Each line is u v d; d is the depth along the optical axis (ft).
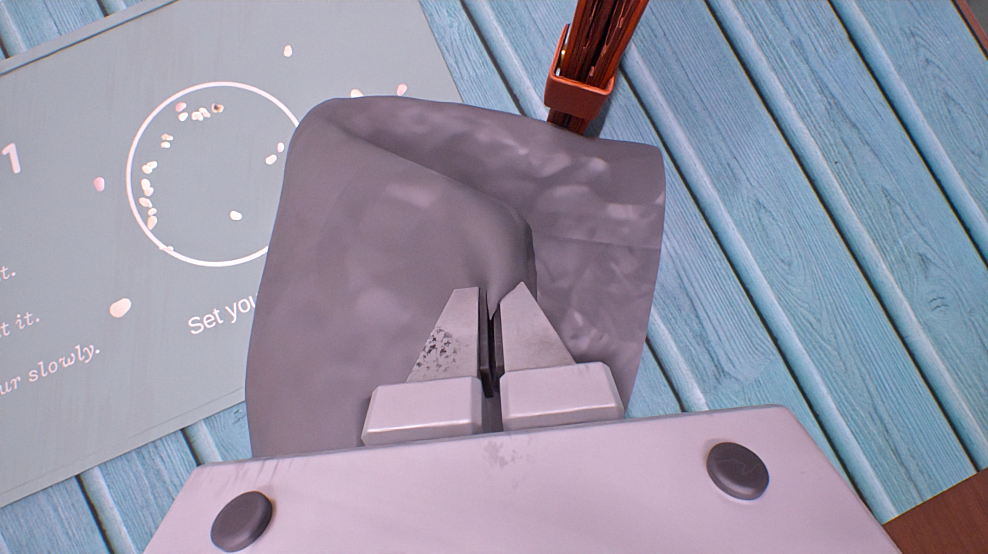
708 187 0.608
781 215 0.605
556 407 0.204
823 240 0.603
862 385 0.591
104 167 0.606
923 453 0.585
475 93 0.619
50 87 0.613
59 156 0.608
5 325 0.594
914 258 0.600
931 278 0.598
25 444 0.585
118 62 0.615
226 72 0.612
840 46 0.618
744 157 0.610
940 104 0.612
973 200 0.604
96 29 0.613
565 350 0.251
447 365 0.251
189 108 0.610
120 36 0.617
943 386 0.590
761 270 0.601
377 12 0.615
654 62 0.619
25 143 0.609
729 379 0.593
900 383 0.591
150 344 0.592
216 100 0.610
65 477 0.579
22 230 0.602
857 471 0.585
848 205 0.605
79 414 0.587
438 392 0.220
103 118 0.610
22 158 0.608
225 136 0.607
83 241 0.600
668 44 0.620
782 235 0.604
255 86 0.611
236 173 0.604
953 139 0.609
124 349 0.592
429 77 0.609
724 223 0.605
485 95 0.619
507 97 0.618
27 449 0.585
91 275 0.598
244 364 0.589
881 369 0.592
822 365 0.593
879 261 0.600
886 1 0.621
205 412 0.582
